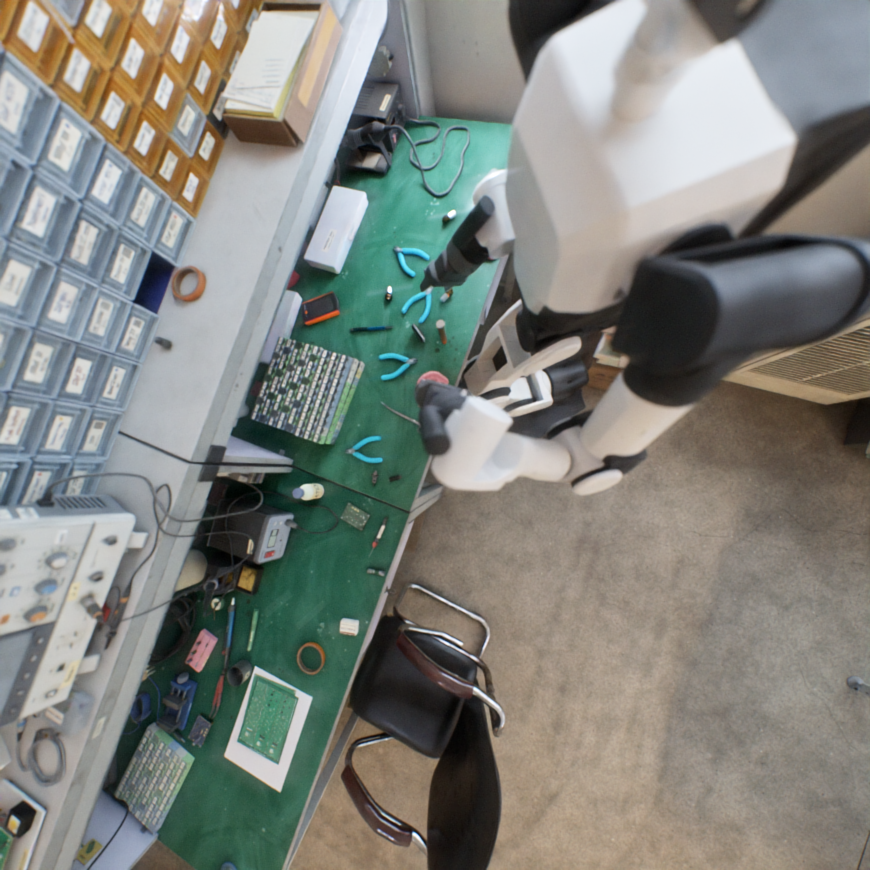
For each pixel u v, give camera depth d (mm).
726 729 1290
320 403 831
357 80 640
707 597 1342
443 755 1028
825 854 1197
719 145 244
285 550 879
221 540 812
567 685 1417
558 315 450
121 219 509
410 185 891
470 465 363
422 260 863
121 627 566
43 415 505
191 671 904
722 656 1314
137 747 896
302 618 852
